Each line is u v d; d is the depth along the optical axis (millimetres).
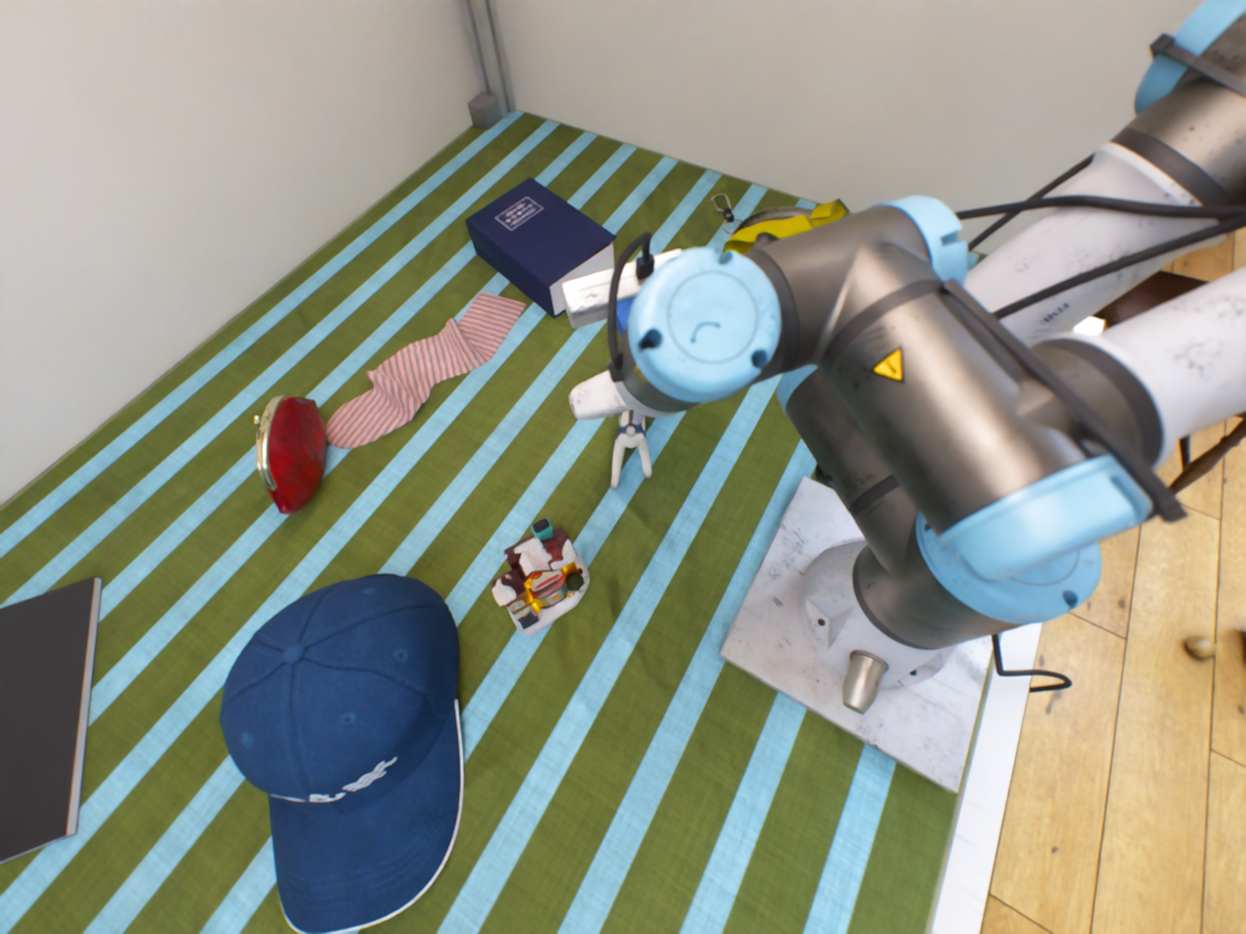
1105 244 260
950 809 407
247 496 563
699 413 595
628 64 755
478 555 521
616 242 740
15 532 552
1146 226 251
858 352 220
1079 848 1114
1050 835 1127
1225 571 1385
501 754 436
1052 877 1093
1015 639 468
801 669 445
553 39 785
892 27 572
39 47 450
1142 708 1237
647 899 387
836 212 724
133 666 481
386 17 694
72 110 483
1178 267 1927
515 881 395
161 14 506
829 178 732
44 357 544
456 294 701
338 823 381
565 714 449
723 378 208
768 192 783
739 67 682
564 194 797
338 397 624
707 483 551
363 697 356
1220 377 178
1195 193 235
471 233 701
